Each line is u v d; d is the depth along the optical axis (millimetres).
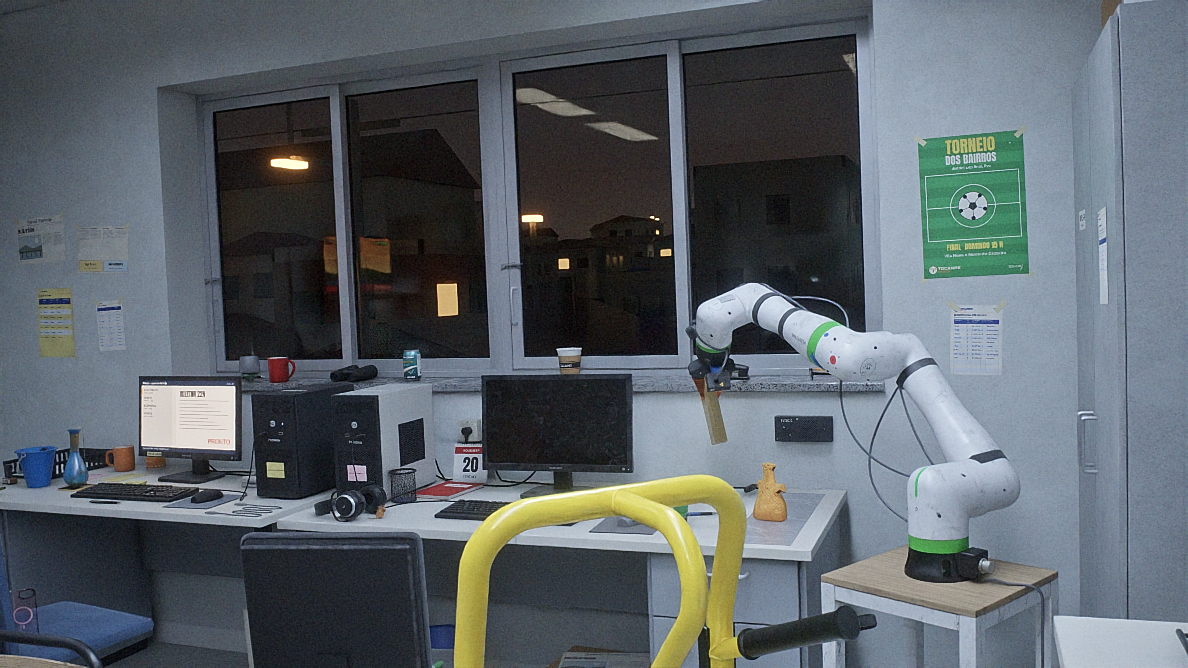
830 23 3353
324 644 2281
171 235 4116
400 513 3075
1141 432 2005
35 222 4332
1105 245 2159
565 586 3429
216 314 4286
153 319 4125
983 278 2989
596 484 3400
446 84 3884
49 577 3685
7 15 4328
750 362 3518
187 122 4211
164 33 4021
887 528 3131
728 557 1089
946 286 3028
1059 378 2930
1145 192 1977
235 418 3673
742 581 2567
